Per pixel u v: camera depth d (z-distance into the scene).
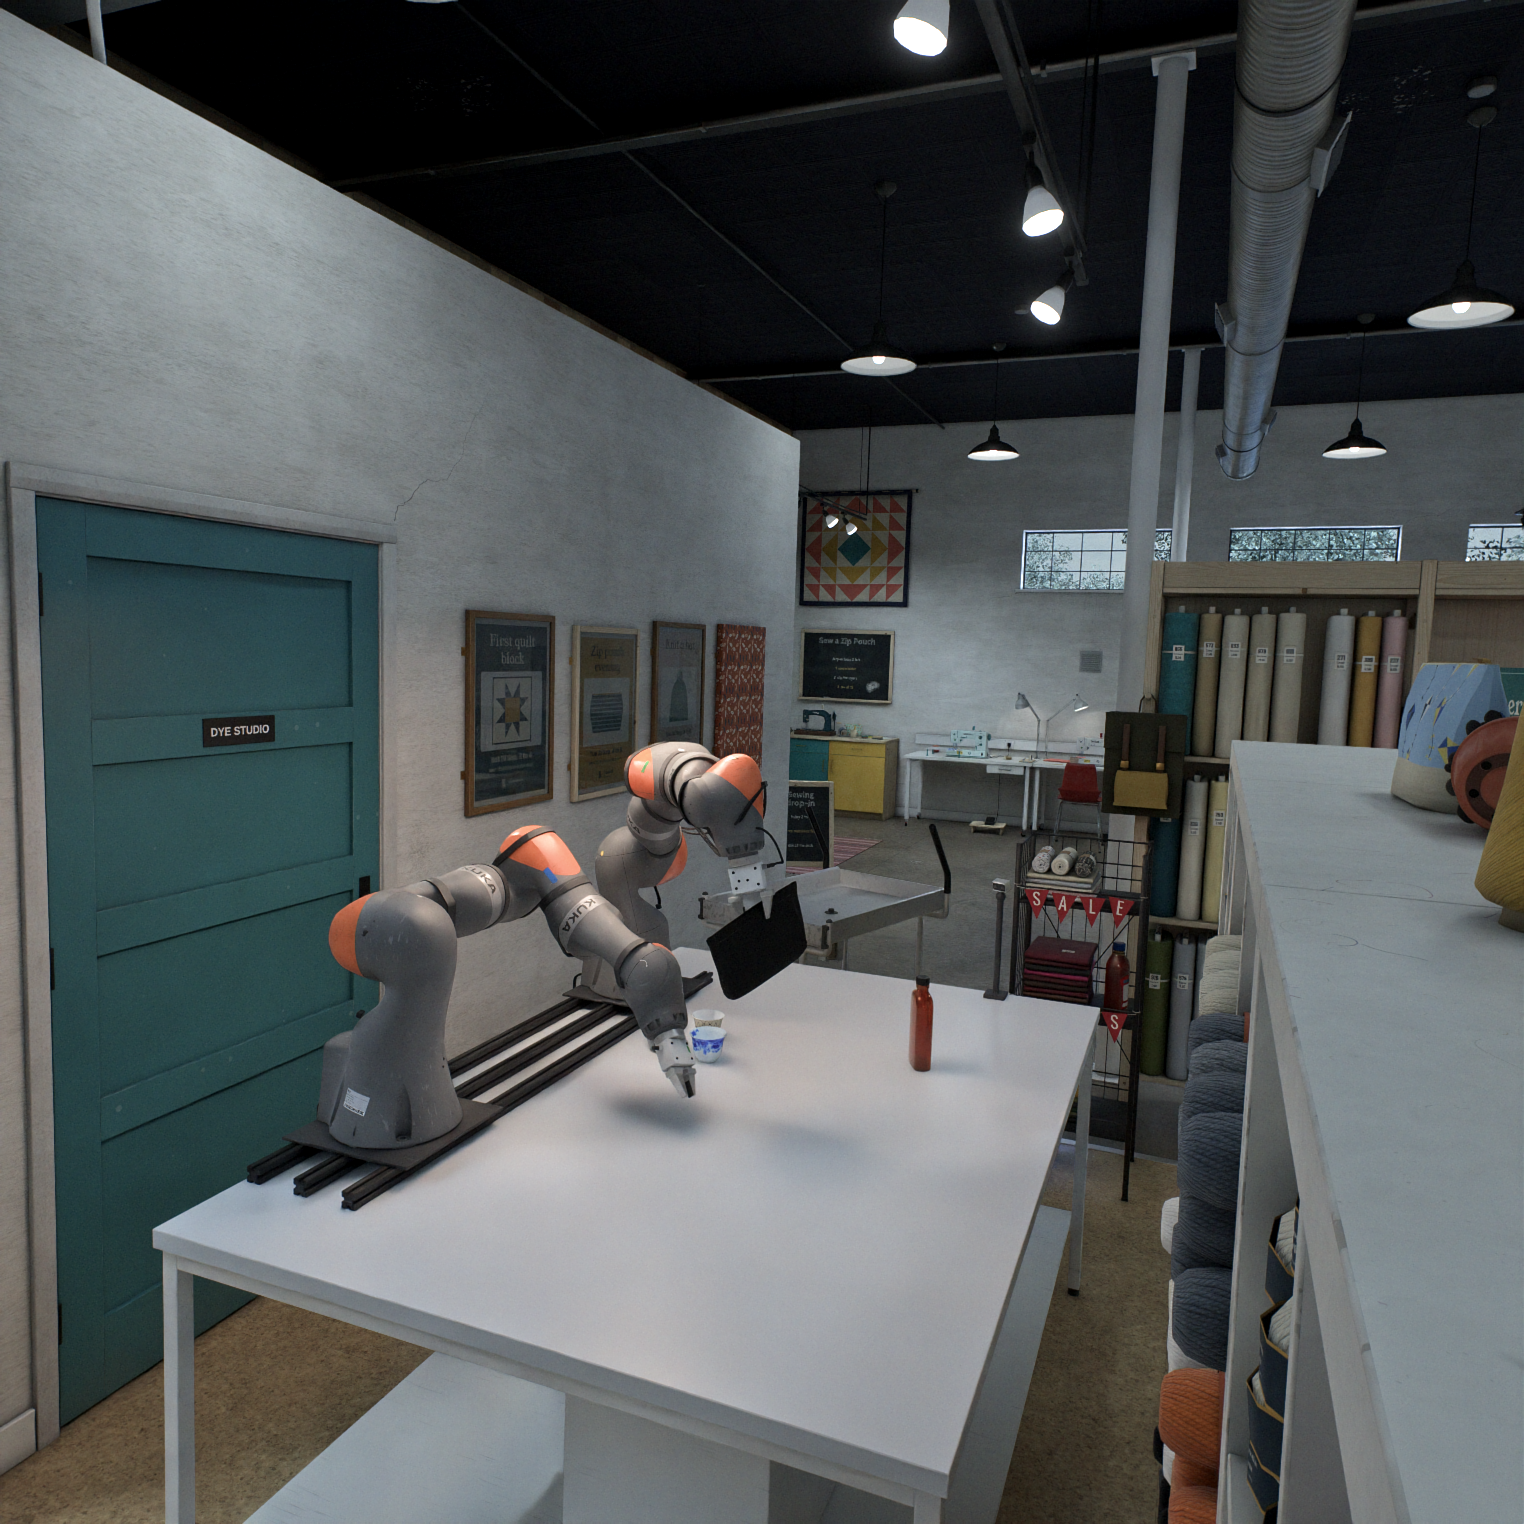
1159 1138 4.154
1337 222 6.090
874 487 11.941
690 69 4.678
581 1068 2.508
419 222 6.492
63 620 2.361
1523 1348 0.240
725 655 5.453
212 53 4.700
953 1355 1.529
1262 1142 0.717
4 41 2.185
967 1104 2.377
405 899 2.054
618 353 4.389
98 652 2.453
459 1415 2.235
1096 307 7.651
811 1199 1.945
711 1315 1.601
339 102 5.079
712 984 3.160
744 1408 1.410
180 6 4.361
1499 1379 0.229
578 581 4.223
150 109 2.475
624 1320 1.583
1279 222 3.916
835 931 4.118
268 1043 2.958
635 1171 2.028
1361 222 6.083
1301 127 3.239
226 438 2.708
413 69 4.761
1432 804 1.127
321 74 4.835
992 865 9.432
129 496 2.467
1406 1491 0.197
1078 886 3.679
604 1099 2.342
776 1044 2.698
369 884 3.266
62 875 2.396
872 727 12.157
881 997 3.091
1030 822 11.574
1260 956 0.709
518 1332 1.549
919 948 4.784
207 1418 2.534
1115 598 11.099
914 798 12.040
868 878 5.026
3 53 2.184
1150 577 4.524
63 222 2.310
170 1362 1.812
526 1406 2.266
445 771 3.561
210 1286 2.839
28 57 2.228
